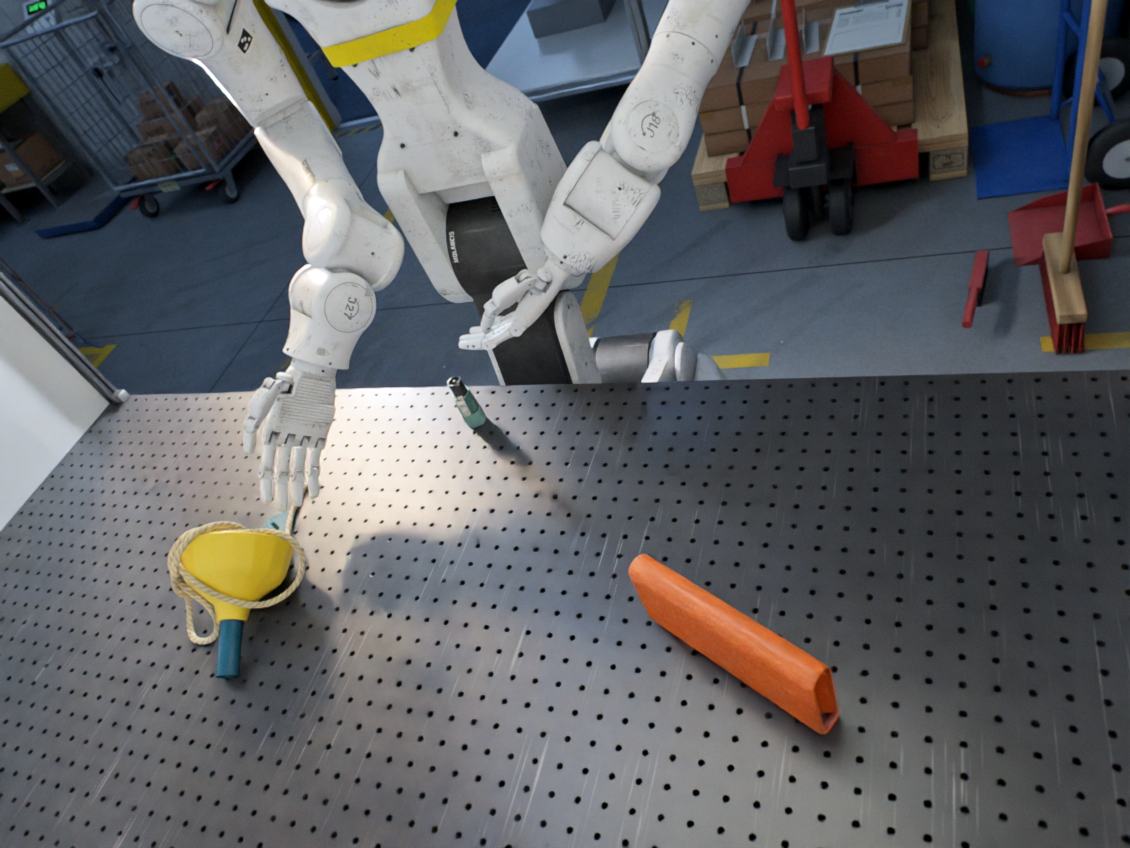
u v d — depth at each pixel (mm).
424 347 2674
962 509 770
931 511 784
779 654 630
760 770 670
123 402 1435
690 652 761
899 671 687
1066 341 1807
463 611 880
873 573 758
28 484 1323
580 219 861
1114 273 1940
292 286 981
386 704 830
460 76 931
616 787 698
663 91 837
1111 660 640
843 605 743
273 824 779
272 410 973
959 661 677
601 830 677
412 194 1019
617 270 2616
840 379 931
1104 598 674
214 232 3933
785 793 651
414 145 970
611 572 852
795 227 2323
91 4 4091
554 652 808
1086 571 693
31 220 5023
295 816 777
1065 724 620
